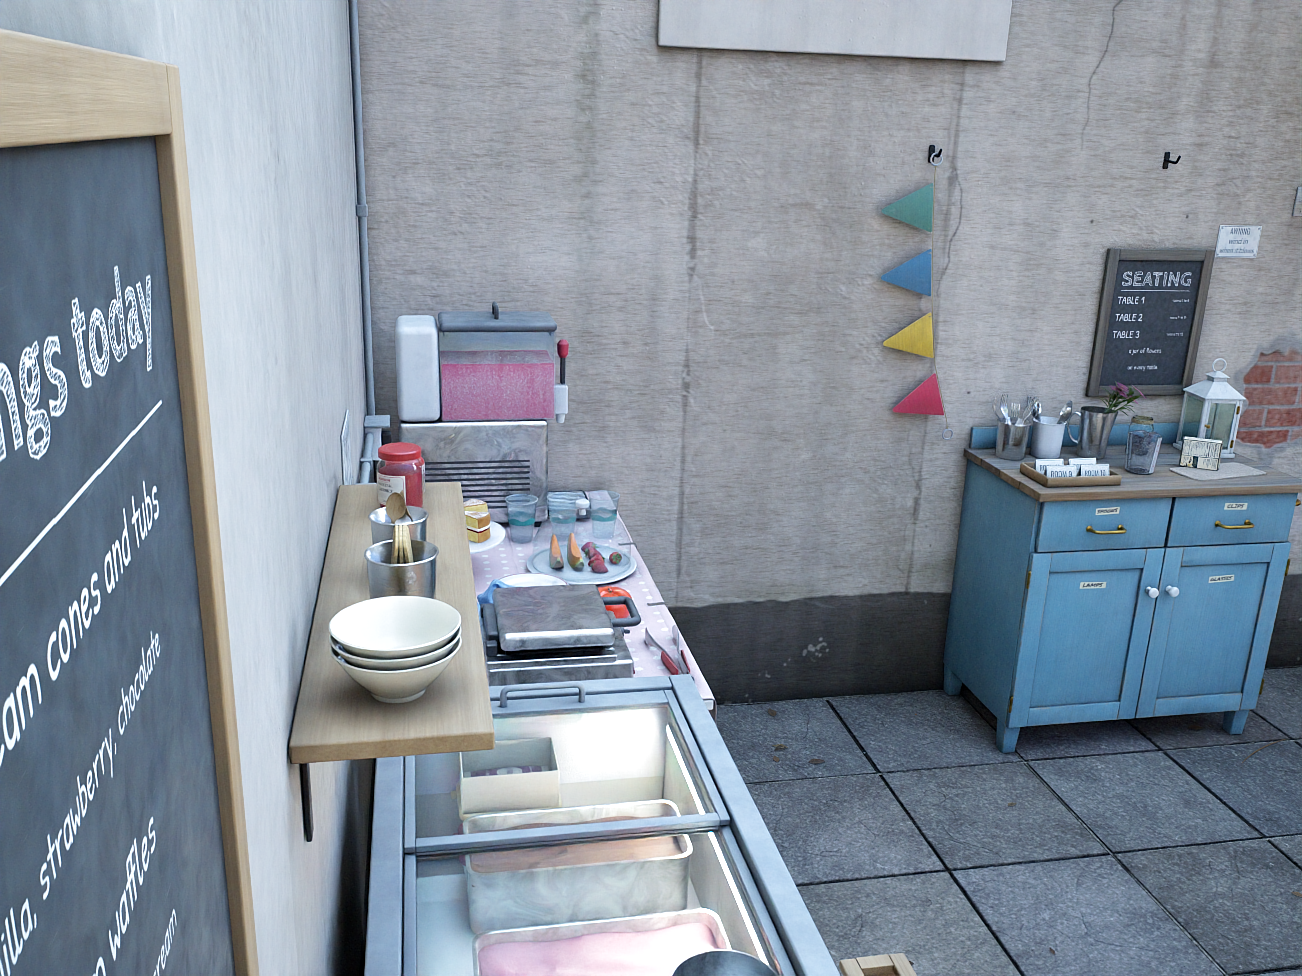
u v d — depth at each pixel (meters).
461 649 1.323
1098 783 3.413
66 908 0.402
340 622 1.208
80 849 0.420
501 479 3.079
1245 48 3.464
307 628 1.344
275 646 1.056
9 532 0.358
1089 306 3.627
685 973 1.155
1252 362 3.804
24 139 0.357
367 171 3.092
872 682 3.901
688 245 3.322
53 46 0.389
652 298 3.349
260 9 1.090
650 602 2.678
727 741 3.580
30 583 0.375
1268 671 4.171
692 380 3.449
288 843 1.106
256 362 0.990
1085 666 3.496
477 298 3.252
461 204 3.165
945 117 3.352
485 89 3.086
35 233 0.391
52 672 0.395
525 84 3.102
